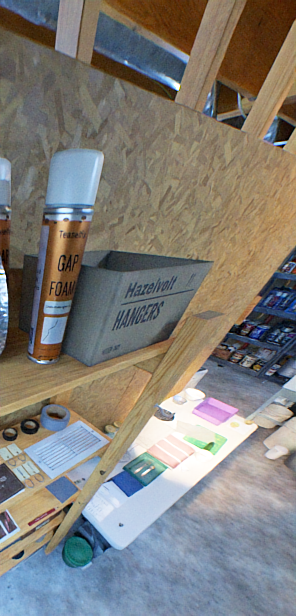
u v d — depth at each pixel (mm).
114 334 366
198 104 490
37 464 678
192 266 360
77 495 1030
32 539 1170
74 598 1490
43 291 316
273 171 753
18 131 356
